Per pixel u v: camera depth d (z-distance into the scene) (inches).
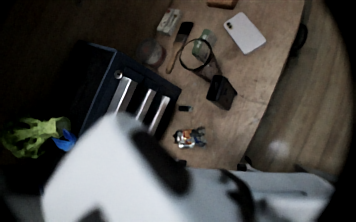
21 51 16.49
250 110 18.04
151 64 26.67
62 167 2.66
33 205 16.93
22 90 17.89
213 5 23.42
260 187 4.84
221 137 19.15
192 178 2.60
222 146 18.85
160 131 23.55
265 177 5.46
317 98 40.08
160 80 19.75
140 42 27.79
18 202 15.96
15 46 15.86
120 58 14.91
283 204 3.37
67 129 15.77
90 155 2.37
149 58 25.05
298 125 41.51
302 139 40.22
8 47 15.37
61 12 18.02
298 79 43.79
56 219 2.51
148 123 20.05
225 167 18.12
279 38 17.81
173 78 25.12
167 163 2.56
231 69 20.34
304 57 43.86
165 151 2.76
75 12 19.13
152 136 2.84
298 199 3.38
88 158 2.38
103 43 23.29
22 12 15.12
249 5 20.76
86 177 2.32
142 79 17.66
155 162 2.31
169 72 25.40
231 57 20.68
